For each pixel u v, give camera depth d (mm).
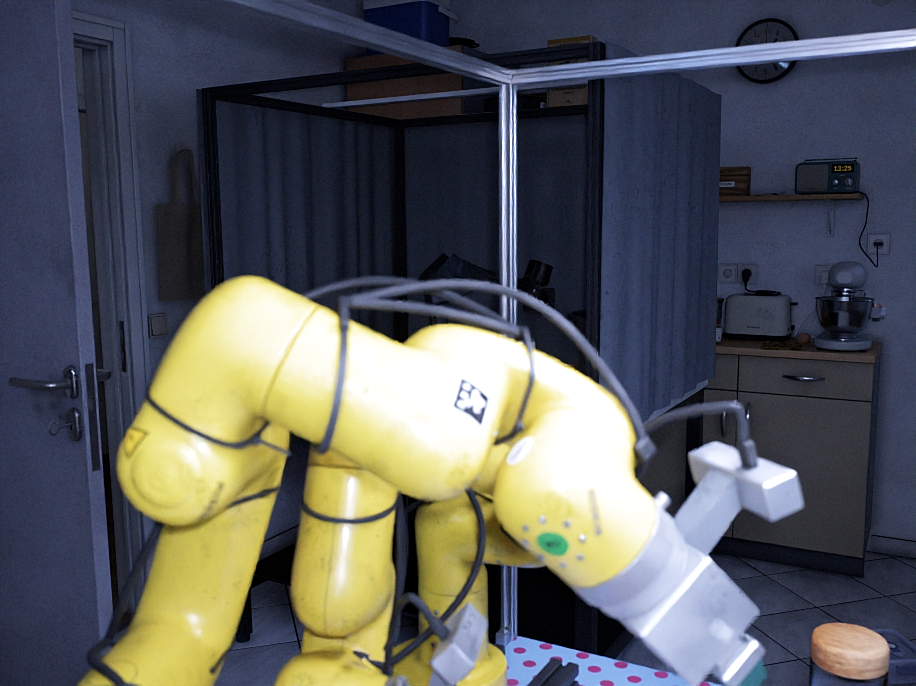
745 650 551
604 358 2198
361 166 3498
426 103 3822
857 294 3518
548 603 2712
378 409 515
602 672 1233
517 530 533
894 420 3622
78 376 1859
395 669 1007
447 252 3647
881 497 3684
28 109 1828
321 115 3222
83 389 1861
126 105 2952
